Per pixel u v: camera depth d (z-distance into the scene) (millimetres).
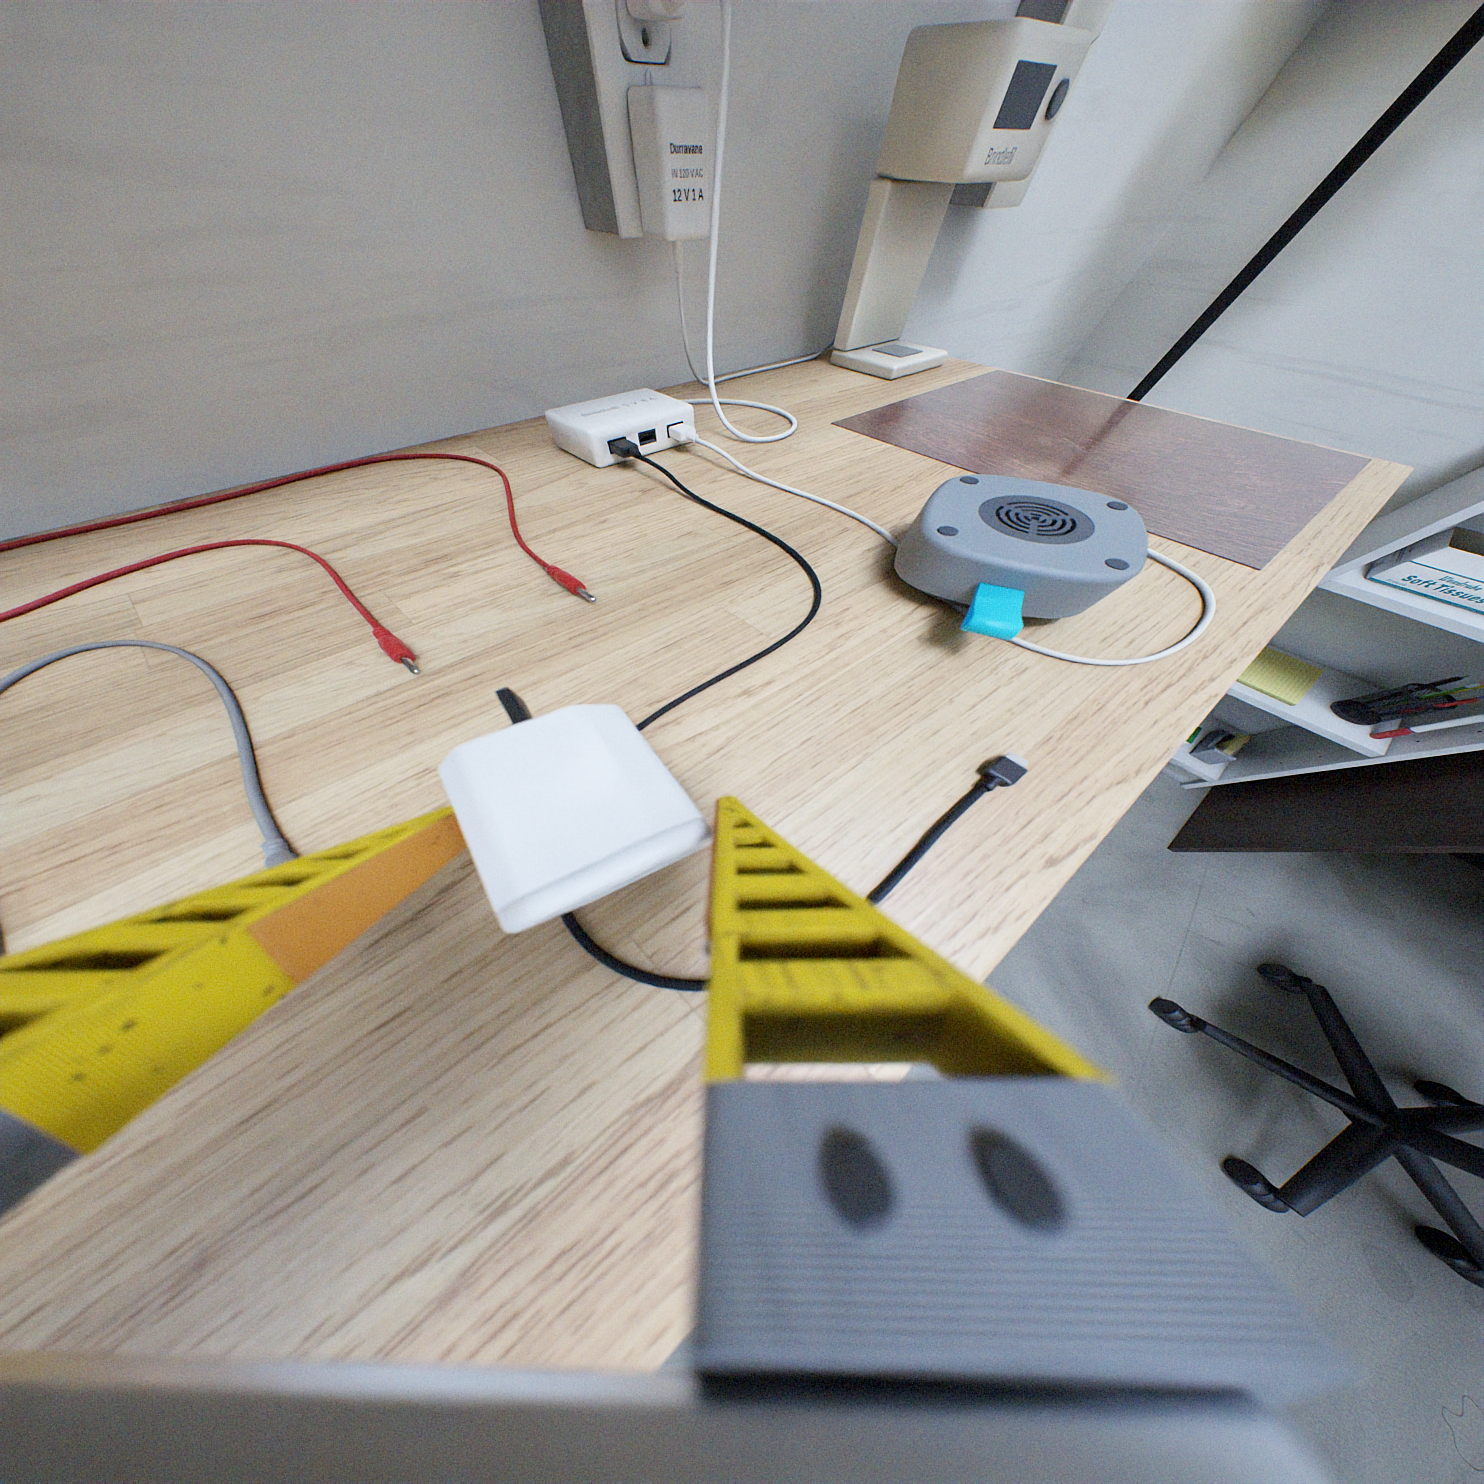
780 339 405
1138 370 759
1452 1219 590
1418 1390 555
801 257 354
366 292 232
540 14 196
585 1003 109
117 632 185
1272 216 576
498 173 226
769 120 272
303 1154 93
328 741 154
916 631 193
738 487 268
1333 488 276
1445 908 906
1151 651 187
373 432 283
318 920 59
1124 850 970
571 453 290
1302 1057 755
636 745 91
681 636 189
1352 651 827
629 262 289
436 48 188
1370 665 825
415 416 289
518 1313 81
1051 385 384
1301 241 575
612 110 208
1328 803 797
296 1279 83
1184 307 677
